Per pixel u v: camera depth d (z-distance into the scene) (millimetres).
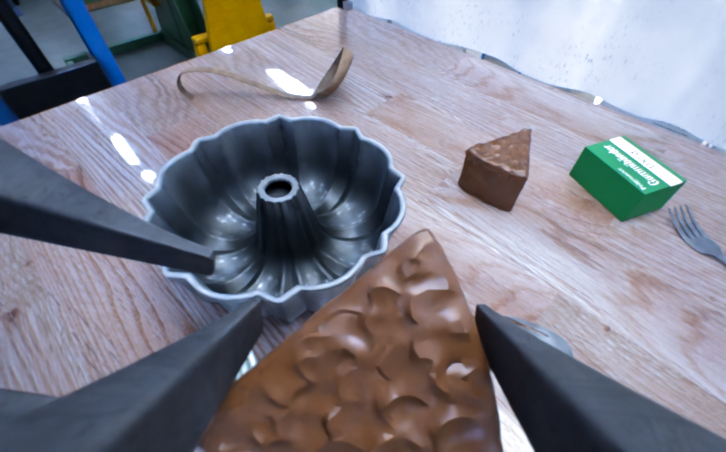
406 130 587
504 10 684
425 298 109
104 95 655
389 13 864
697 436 60
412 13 811
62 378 337
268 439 107
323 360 109
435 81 687
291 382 108
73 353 353
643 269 415
